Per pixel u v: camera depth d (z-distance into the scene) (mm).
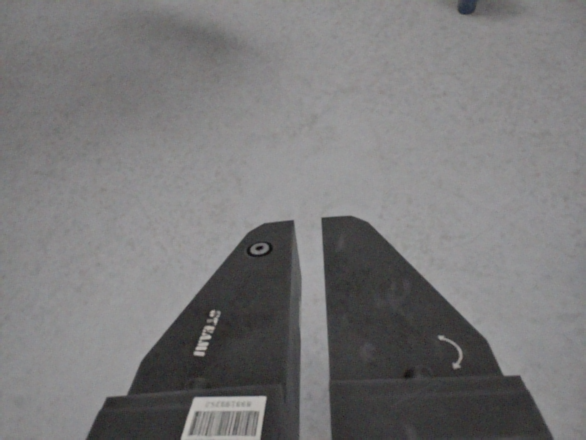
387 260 122
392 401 76
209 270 313
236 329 105
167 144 372
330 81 375
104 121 396
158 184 354
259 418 76
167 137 376
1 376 301
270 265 126
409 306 105
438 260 290
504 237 290
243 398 80
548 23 367
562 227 287
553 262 278
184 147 368
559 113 326
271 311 109
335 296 111
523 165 311
